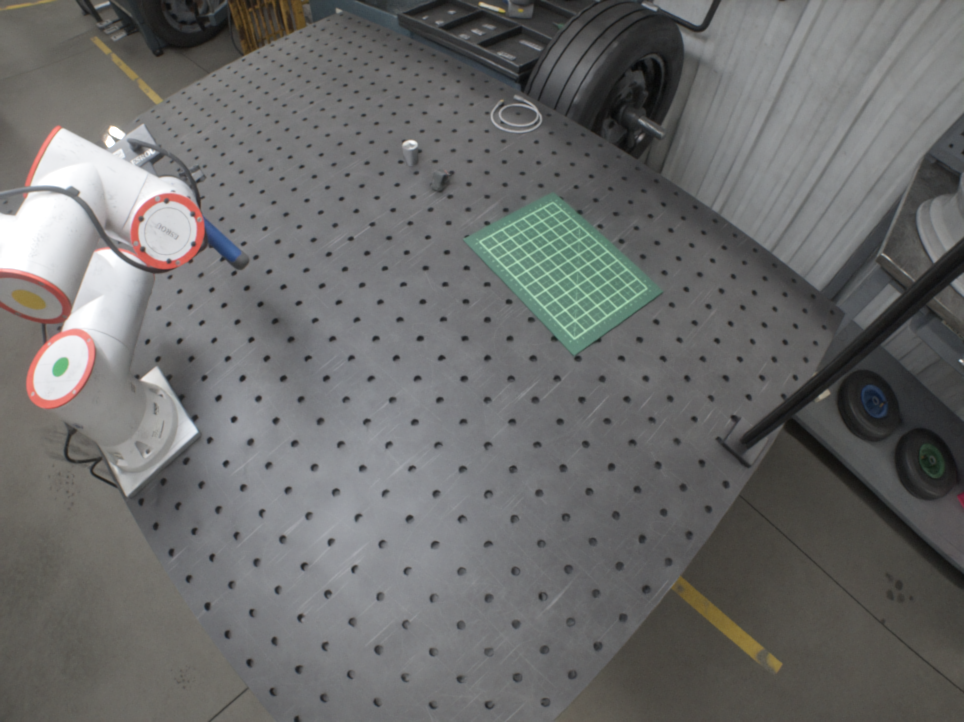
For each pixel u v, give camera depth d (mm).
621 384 796
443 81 1170
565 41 1123
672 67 1340
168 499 676
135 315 629
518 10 1427
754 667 1326
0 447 1532
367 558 659
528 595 645
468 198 971
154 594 1353
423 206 957
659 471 731
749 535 1531
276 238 912
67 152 363
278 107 1116
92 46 2994
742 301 884
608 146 1069
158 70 2775
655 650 1363
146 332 808
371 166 1009
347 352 804
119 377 586
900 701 1253
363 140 1050
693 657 1350
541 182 1000
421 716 564
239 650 585
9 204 970
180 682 1234
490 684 588
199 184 986
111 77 2764
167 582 1377
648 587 658
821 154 1431
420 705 571
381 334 822
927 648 1327
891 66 1095
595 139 1078
